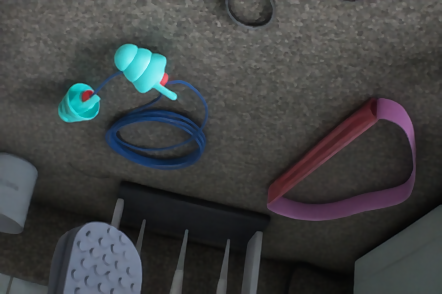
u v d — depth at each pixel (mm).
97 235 129
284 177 453
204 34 328
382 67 327
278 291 636
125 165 495
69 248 121
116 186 538
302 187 481
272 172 465
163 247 627
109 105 412
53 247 589
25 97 418
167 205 535
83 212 615
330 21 301
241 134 420
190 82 372
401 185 450
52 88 402
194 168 480
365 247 583
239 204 531
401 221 514
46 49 361
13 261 566
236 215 533
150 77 332
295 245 605
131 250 136
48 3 320
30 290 572
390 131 386
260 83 362
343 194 482
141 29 331
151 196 523
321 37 314
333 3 289
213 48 338
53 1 318
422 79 330
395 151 408
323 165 442
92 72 377
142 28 330
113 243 132
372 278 542
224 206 534
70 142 472
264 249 629
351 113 375
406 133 352
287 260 651
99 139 460
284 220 549
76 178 536
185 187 516
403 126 349
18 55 371
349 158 427
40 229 595
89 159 495
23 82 400
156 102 399
